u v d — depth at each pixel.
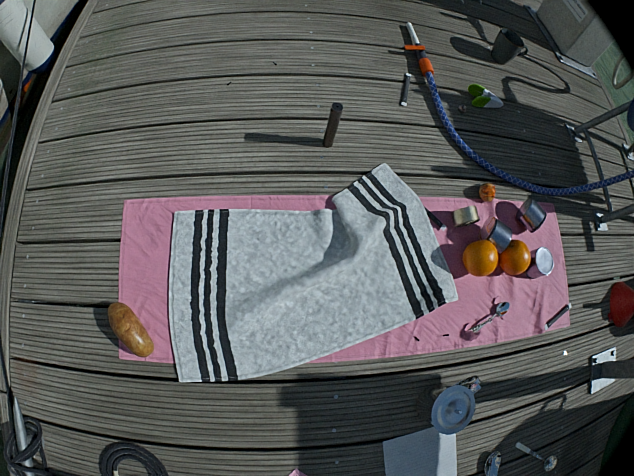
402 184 0.645
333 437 0.535
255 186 0.645
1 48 0.848
